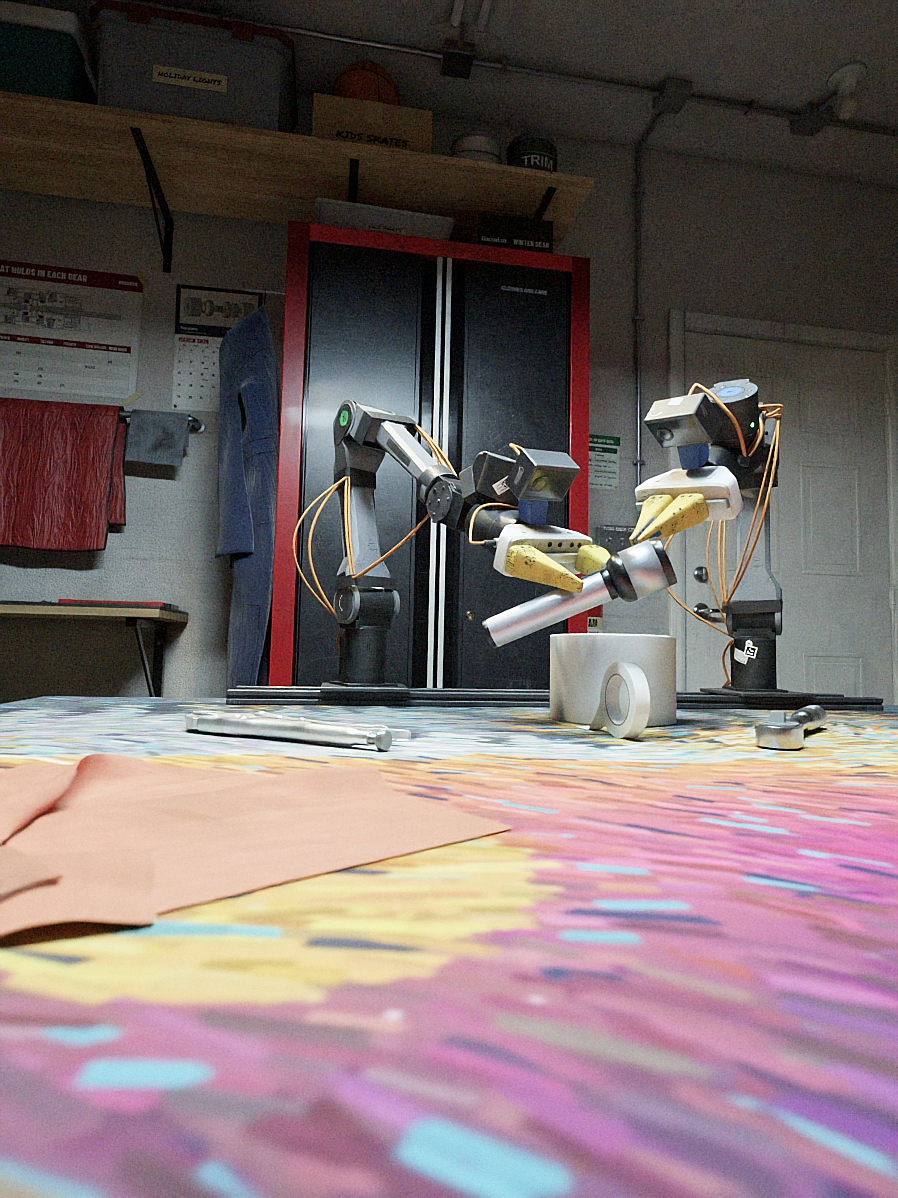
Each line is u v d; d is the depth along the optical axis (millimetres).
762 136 2561
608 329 2551
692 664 2515
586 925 211
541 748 591
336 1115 123
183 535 2236
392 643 1859
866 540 2679
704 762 534
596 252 2565
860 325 2743
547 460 732
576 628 1951
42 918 193
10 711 794
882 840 317
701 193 2660
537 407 1981
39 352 2198
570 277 2027
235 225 2338
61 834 269
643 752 580
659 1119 124
